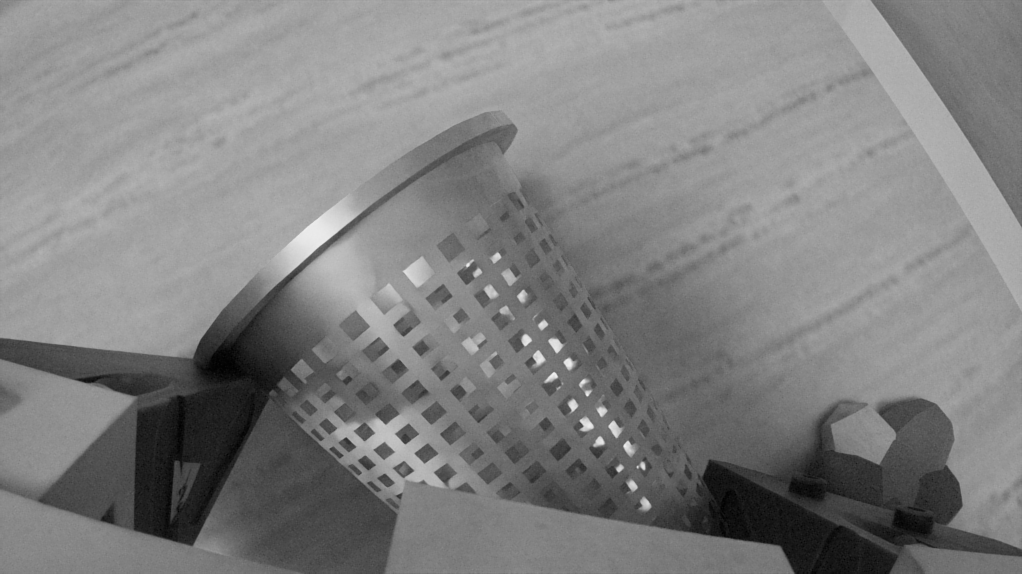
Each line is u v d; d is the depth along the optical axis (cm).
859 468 14.8
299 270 10.3
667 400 16.5
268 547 14.8
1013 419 17.1
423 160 10.4
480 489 11.0
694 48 19.6
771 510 11.2
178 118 17.6
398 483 11.4
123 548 5.0
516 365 10.9
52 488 5.5
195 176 17.2
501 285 11.1
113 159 17.1
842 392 17.0
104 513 6.7
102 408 6.8
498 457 10.9
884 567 8.0
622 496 11.3
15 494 5.3
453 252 15.9
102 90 17.6
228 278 16.5
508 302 11.1
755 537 11.5
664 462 12.0
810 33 20.2
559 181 18.0
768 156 18.7
